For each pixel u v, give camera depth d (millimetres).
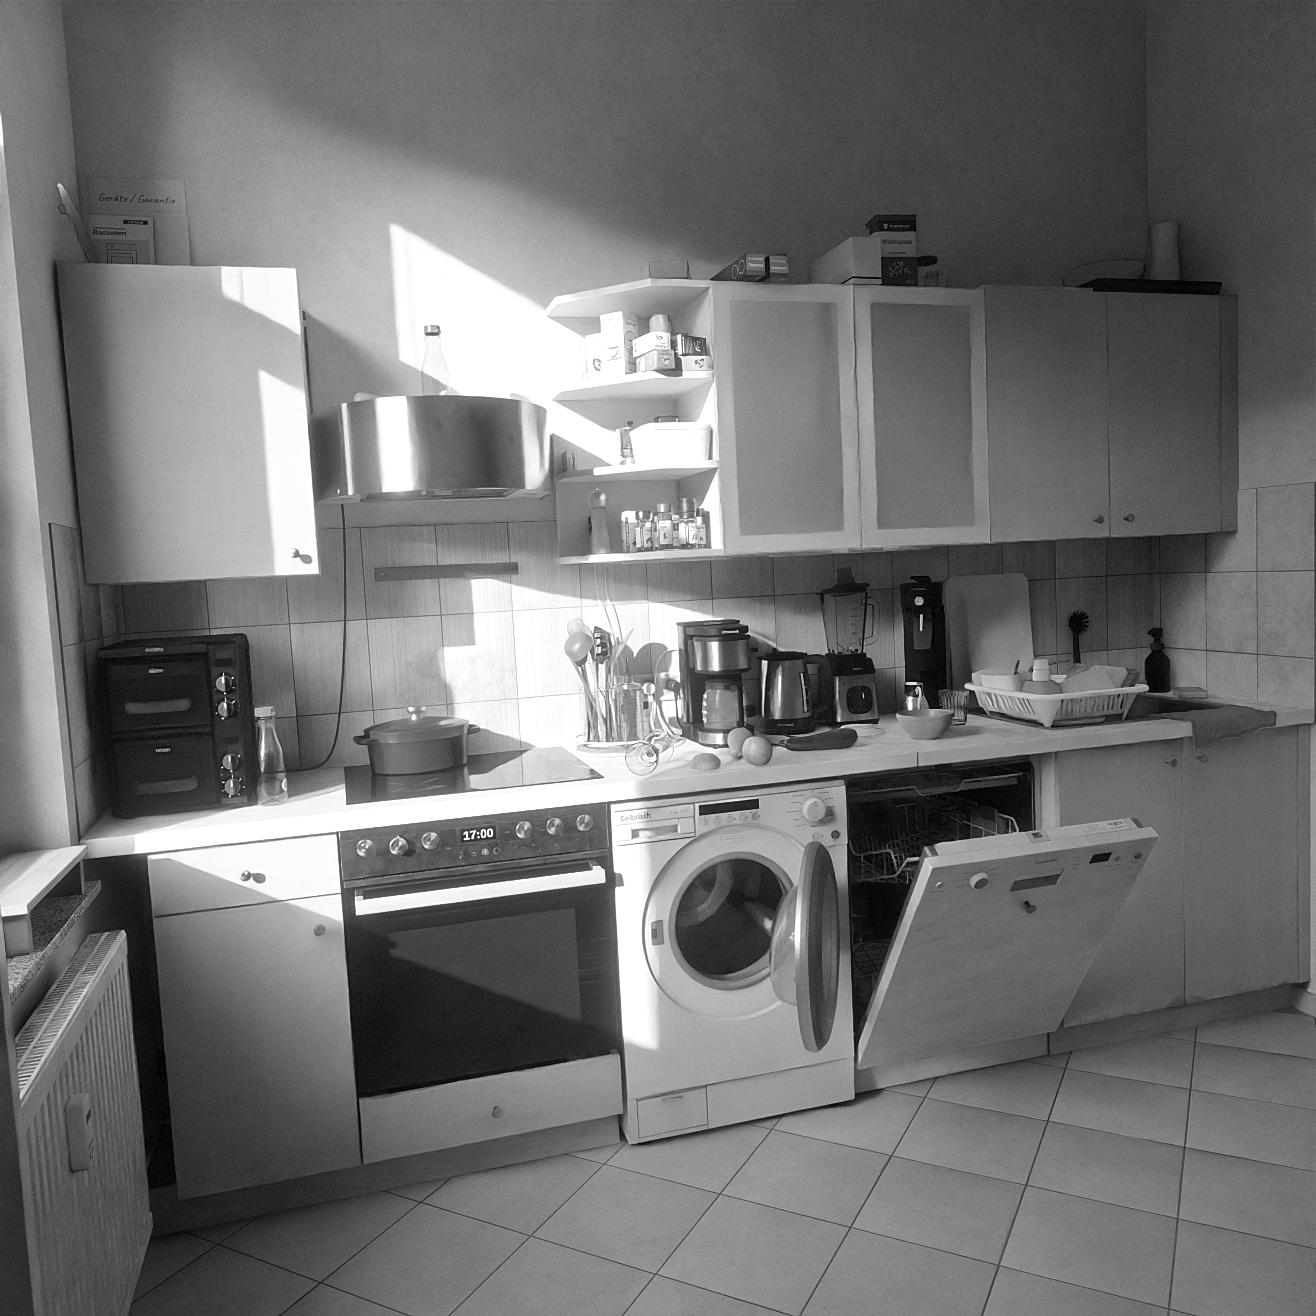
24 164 2170
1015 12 3359
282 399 2485
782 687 3042
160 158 2709
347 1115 2384
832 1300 2034
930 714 2951
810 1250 2186
